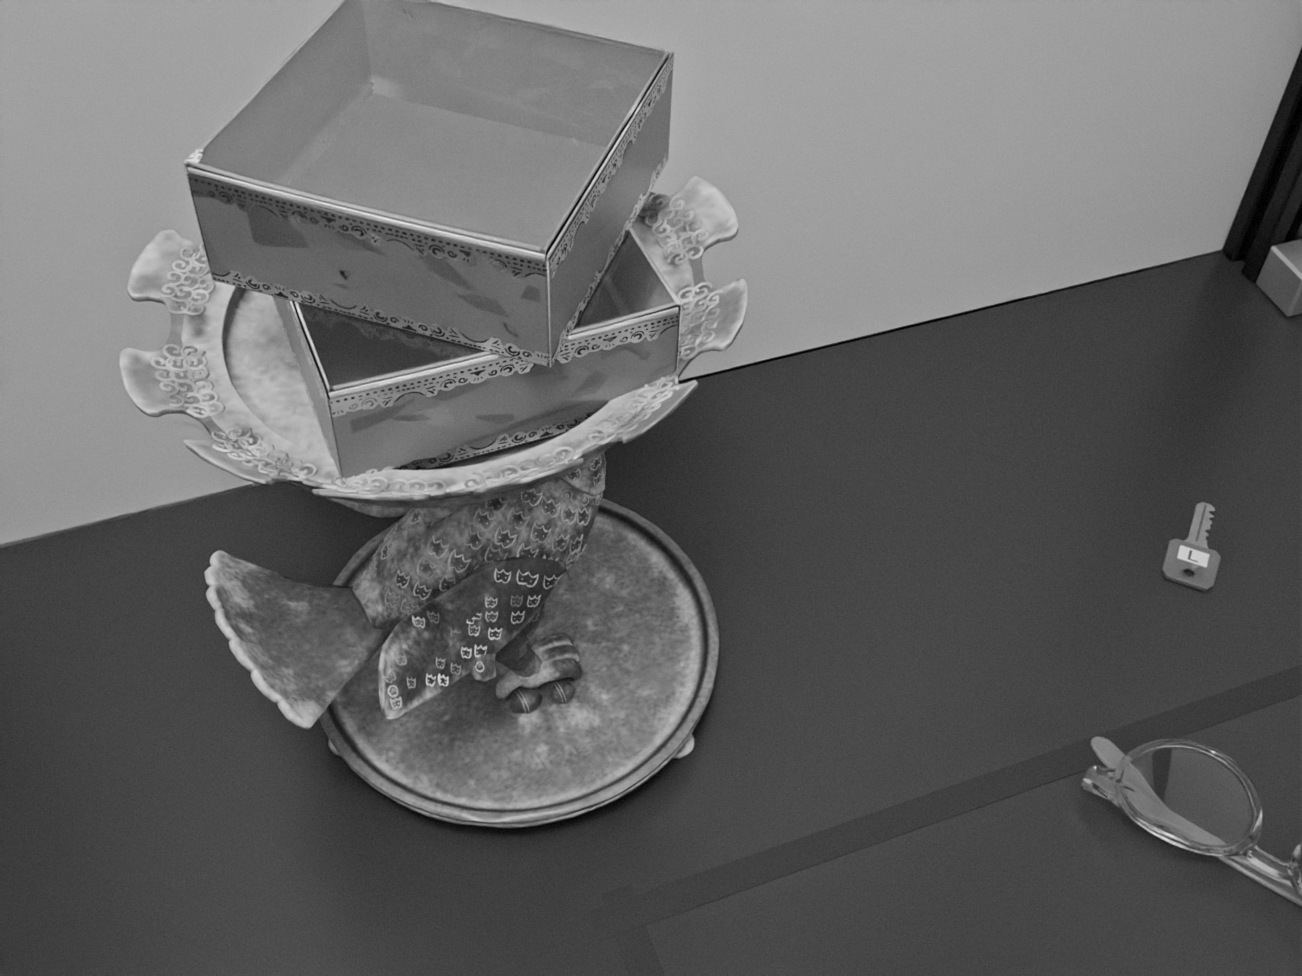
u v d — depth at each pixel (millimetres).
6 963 517
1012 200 707
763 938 528
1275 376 728
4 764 571
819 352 735
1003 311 758
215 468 655
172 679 598
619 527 636
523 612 517
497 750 562
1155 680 605
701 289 443
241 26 506
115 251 555
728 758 577
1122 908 537
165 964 518
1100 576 641
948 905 537
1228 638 620
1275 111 726
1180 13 655
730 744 582
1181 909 537
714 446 691
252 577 529
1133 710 595
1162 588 638
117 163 528
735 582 636
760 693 598
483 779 553
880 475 680
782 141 629
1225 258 790
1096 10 637
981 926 532
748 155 629
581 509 526
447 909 533
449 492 390
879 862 548
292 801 562
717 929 530
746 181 639
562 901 536
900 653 612
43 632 613
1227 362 735
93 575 634
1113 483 678
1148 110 694
